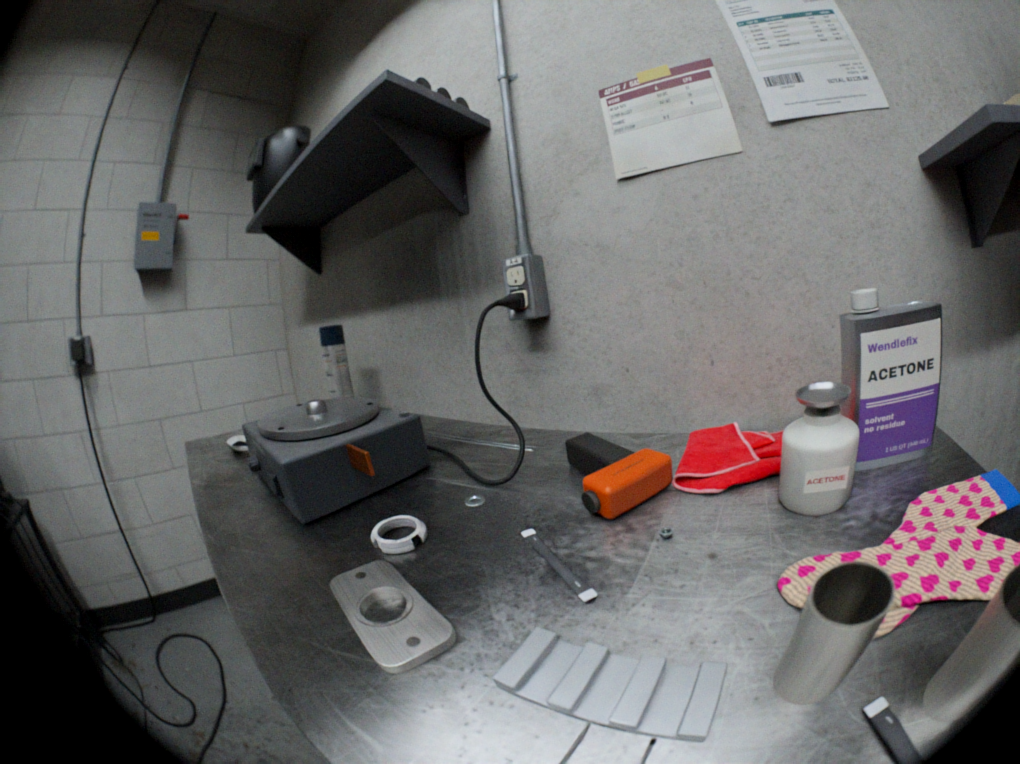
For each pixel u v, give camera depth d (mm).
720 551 205
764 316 427
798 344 402
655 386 507
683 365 486
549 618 169
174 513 575
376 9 909
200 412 829
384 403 857
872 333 230
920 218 295
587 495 296
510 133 597
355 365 925
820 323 386
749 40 397
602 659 118
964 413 244
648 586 188
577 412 573
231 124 1014
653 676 98
